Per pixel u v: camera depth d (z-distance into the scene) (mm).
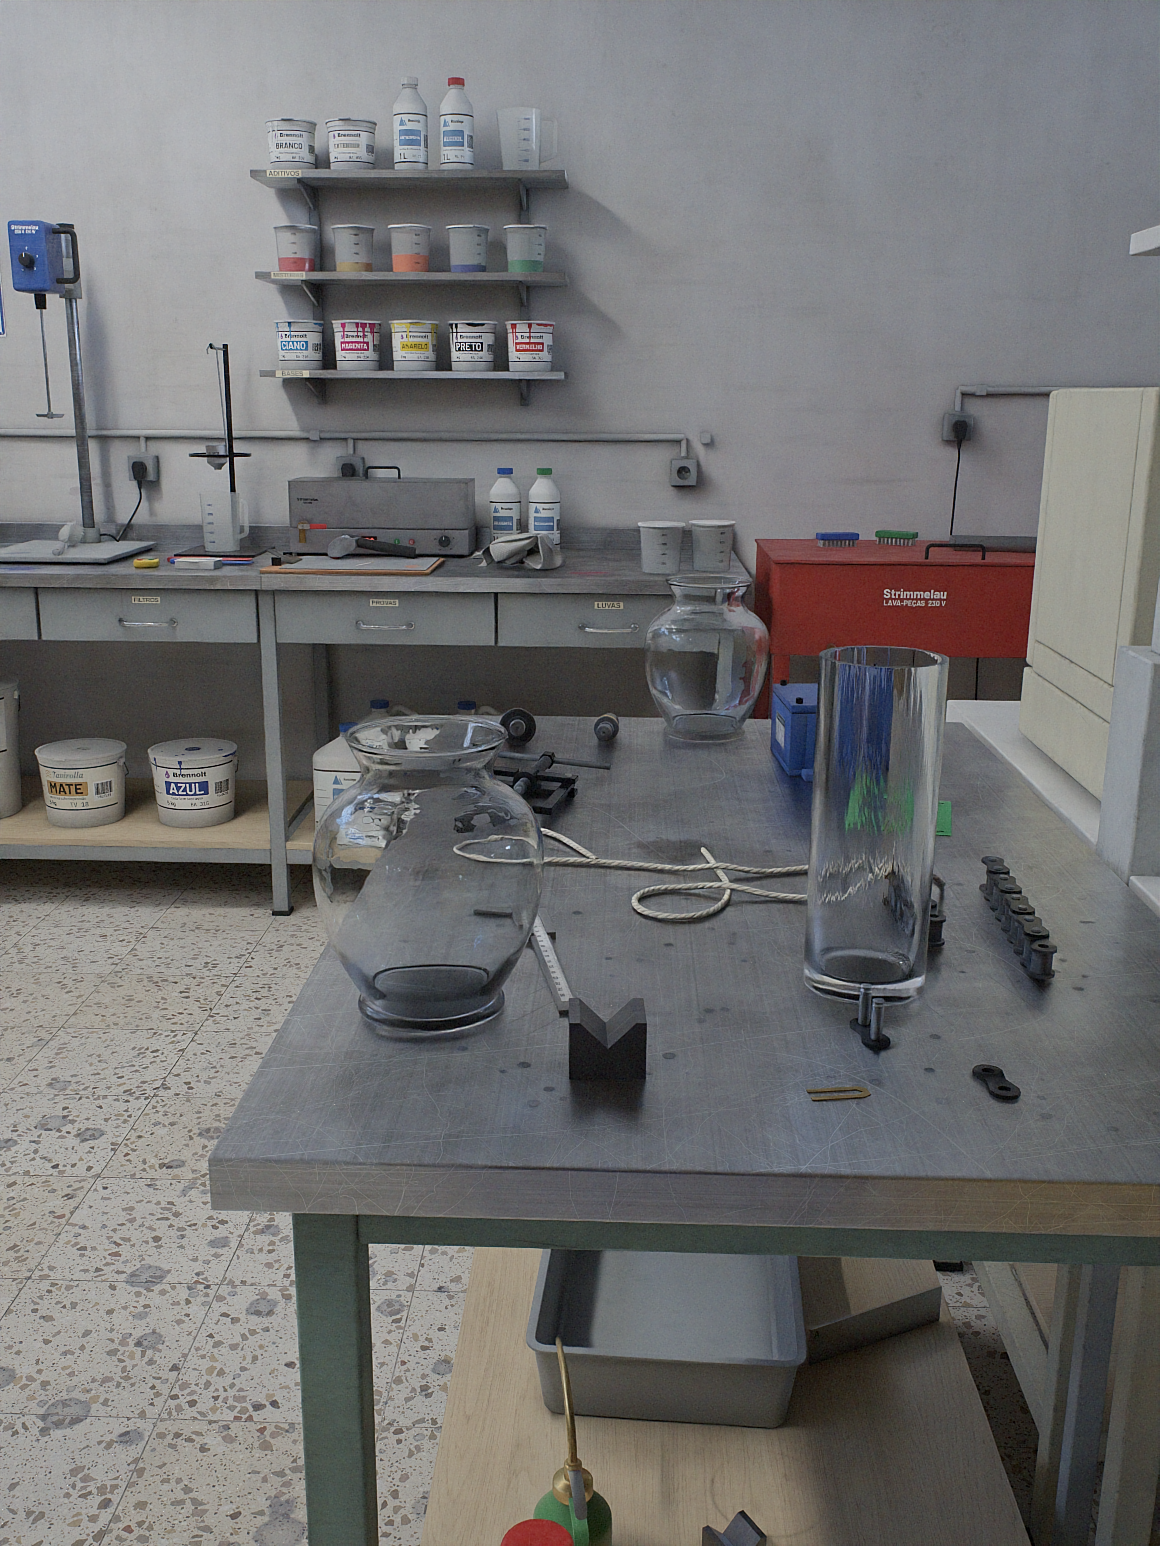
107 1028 3102
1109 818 1393
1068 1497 1557
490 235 3949
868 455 4059
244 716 4330
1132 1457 1418
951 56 3788
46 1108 2754
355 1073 937
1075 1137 861
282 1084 921
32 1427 1905
